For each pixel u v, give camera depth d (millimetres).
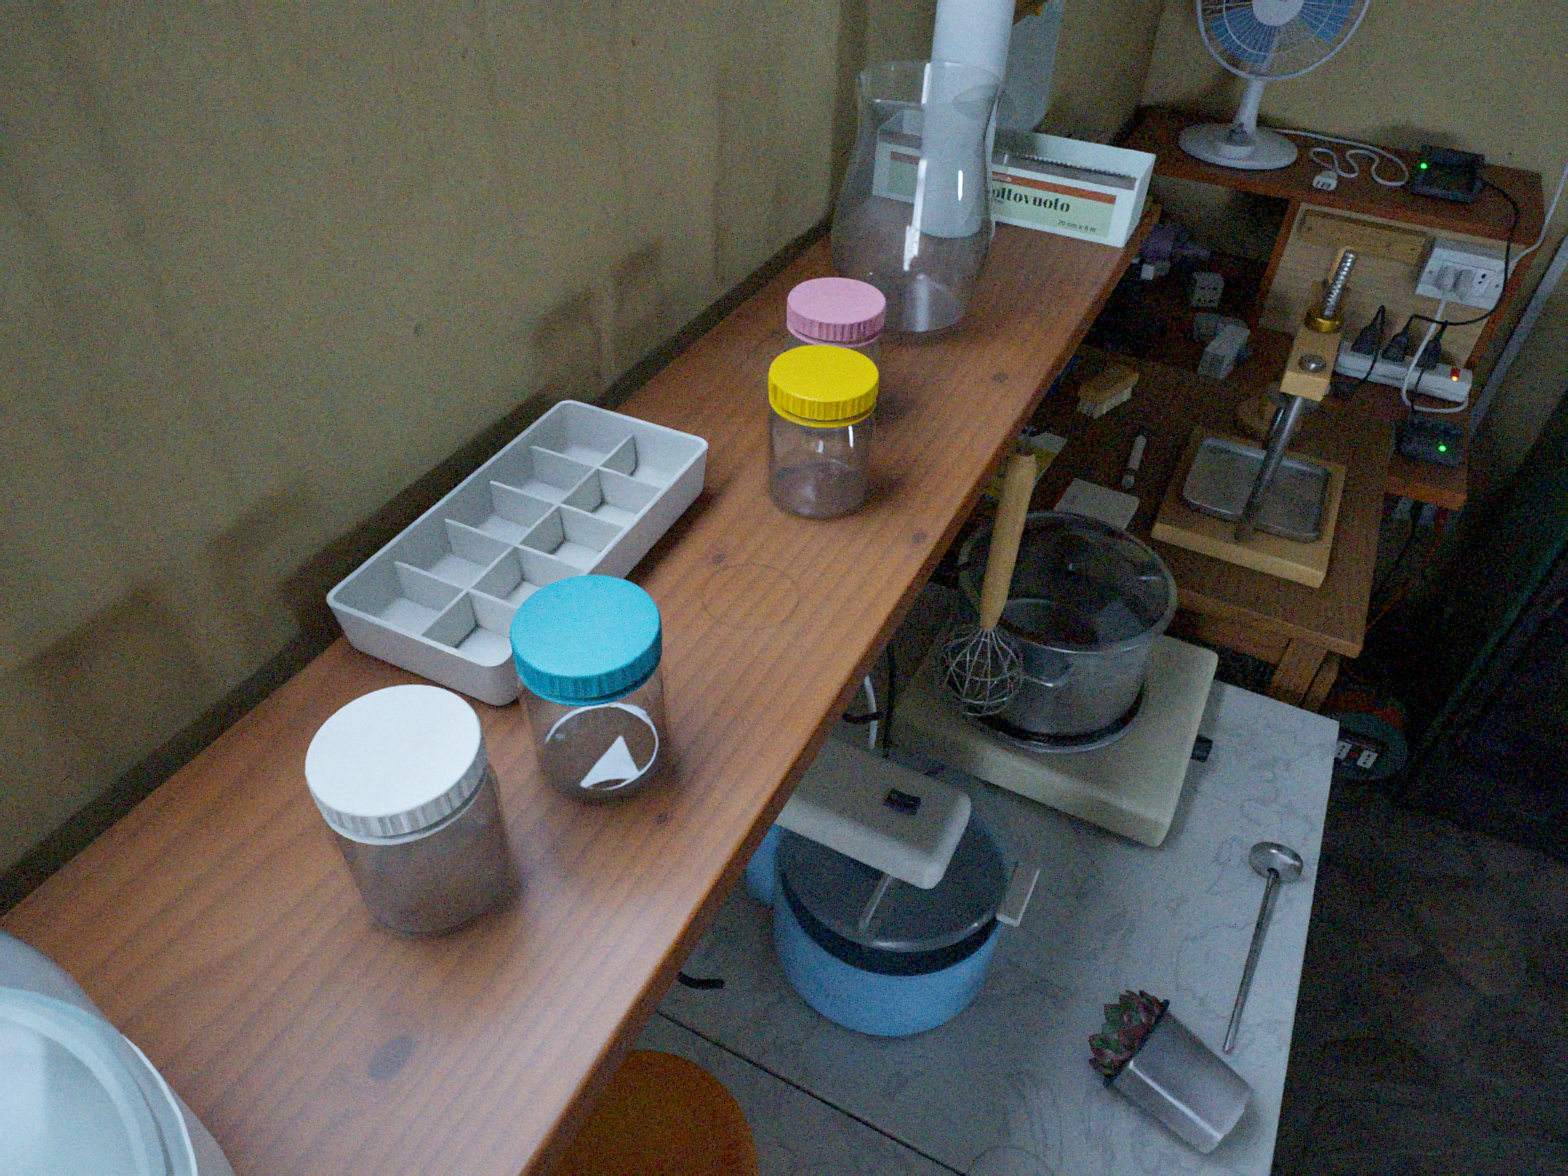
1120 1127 873
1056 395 1546
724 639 522
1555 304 2012
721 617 534
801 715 486
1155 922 1016
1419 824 2189
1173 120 2059
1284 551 1247
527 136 547
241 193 412
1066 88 1556
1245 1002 958
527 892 414
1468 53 1850
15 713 398
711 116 701
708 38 668
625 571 548
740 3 688
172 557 438
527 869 422
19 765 407
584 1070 363
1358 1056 1819
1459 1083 1791
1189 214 2220
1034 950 990
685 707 488
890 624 545
